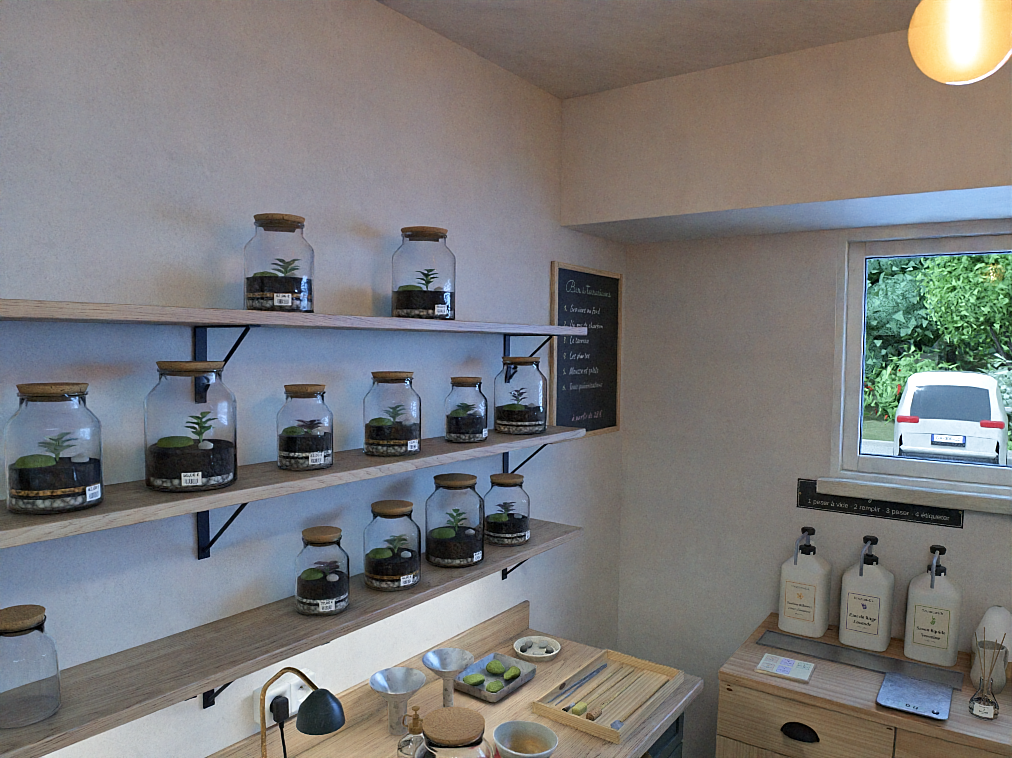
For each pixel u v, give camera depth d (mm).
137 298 1204
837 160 1806
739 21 1696
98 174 1139
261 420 1420
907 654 2029
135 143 1187
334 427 1576
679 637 2626
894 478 2178
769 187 1913
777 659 2020
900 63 1707
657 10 1653
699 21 1704
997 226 1990
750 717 1931
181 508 1067
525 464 2203
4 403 1039
